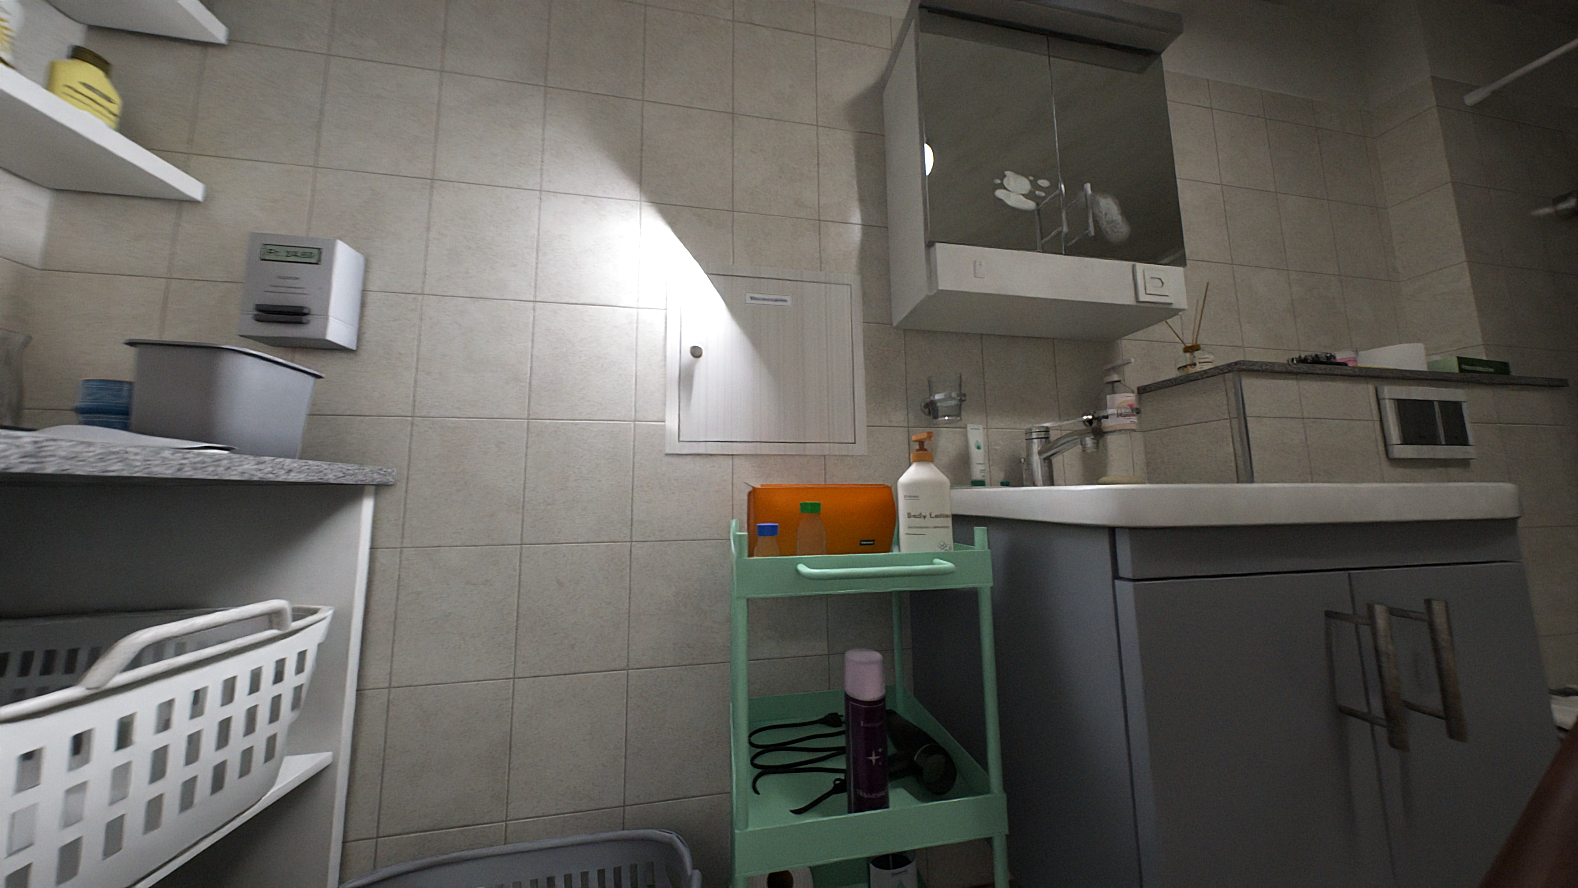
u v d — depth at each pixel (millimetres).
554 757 664
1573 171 1130
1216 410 785
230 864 561
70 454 330
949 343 864
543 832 651
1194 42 1078
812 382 802
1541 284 1055
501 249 733
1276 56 1126
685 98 822
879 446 813
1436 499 411
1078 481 881
